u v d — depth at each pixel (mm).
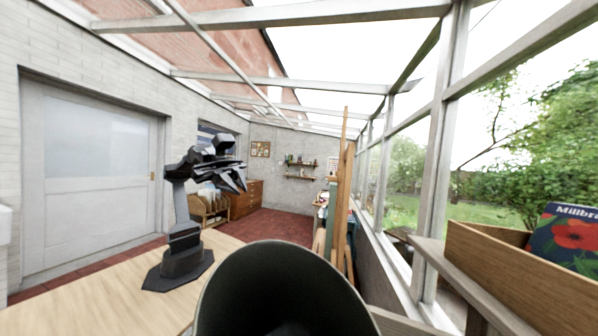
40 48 1160
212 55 2618
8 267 1108
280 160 3589
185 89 2209
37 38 1147
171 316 352
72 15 1259
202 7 2379
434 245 273
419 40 730
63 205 1431
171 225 2168
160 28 1075
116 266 493
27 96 1233
